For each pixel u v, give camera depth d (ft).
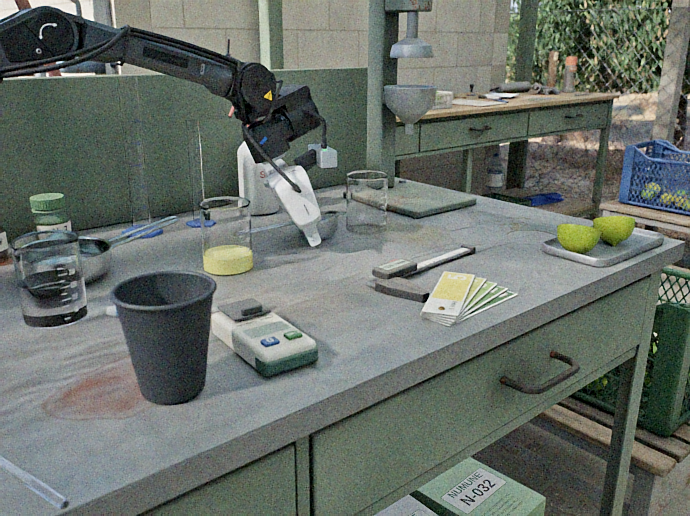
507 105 10.127
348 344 2.246
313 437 2.024
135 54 2.645
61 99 3.324
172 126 3.752
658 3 18.568
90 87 3.403
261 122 3.077
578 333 3.014
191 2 9.102
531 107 10.482
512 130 10.429
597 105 11.938
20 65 2.325
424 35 12.195
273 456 1.925
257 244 3.336
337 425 2.079
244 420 1.796
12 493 1.505
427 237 3.465
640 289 3.348
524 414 2.893
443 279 2.743
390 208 3.966
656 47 18.536
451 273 2.814
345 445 2.125
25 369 2.069
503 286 2.780
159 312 1.718
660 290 10.327
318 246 3.308
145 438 1.714
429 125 9.134
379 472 2.280
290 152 4.343
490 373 2.598
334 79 4.434
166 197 3.836
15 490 1.515
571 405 4.933
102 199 3.589
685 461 6.133
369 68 4.151
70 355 2.161
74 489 1.519
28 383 1.985
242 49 9.797
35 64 2.344
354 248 3.278
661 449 4.431
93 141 3.481
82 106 3.400
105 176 3.569
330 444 2.075
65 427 1.761
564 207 12.509
